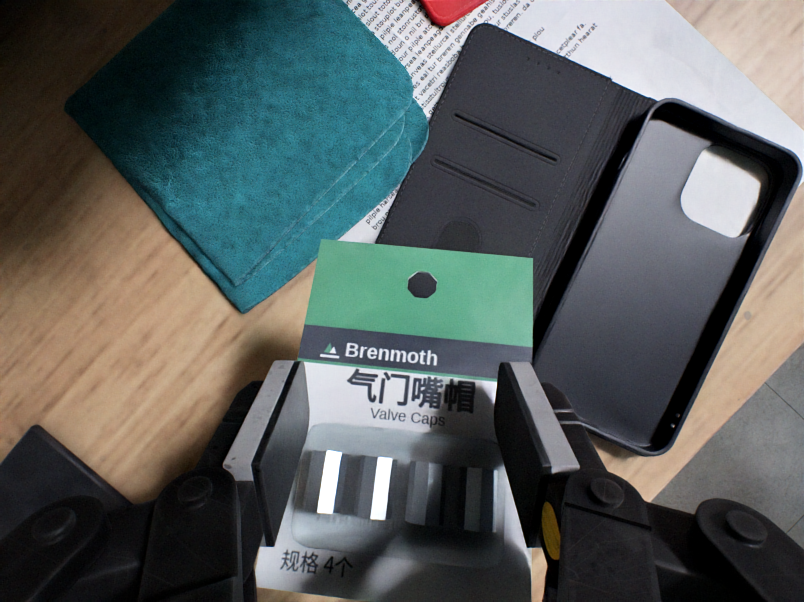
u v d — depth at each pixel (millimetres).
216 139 217
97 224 229
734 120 222
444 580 109
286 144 217
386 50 221
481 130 220
